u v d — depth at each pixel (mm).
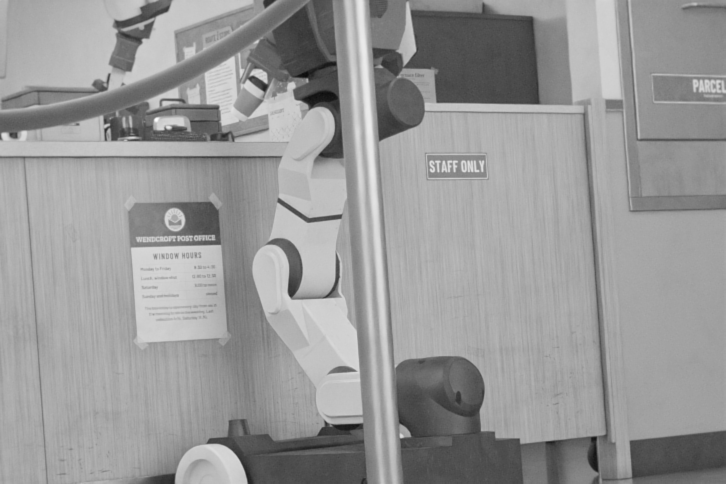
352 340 4643
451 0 7856
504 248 5349
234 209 4900
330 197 4656
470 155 5299
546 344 5414
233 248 4893
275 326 4679
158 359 4763
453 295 5246
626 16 5604
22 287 4576
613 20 5587
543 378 5403
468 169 5293
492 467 4406
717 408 5741
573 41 5634
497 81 7950
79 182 4668
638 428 5569
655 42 5666
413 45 4946
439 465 4292
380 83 4490
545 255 5427
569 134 5494
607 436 5532
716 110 5787
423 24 7758
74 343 4642
